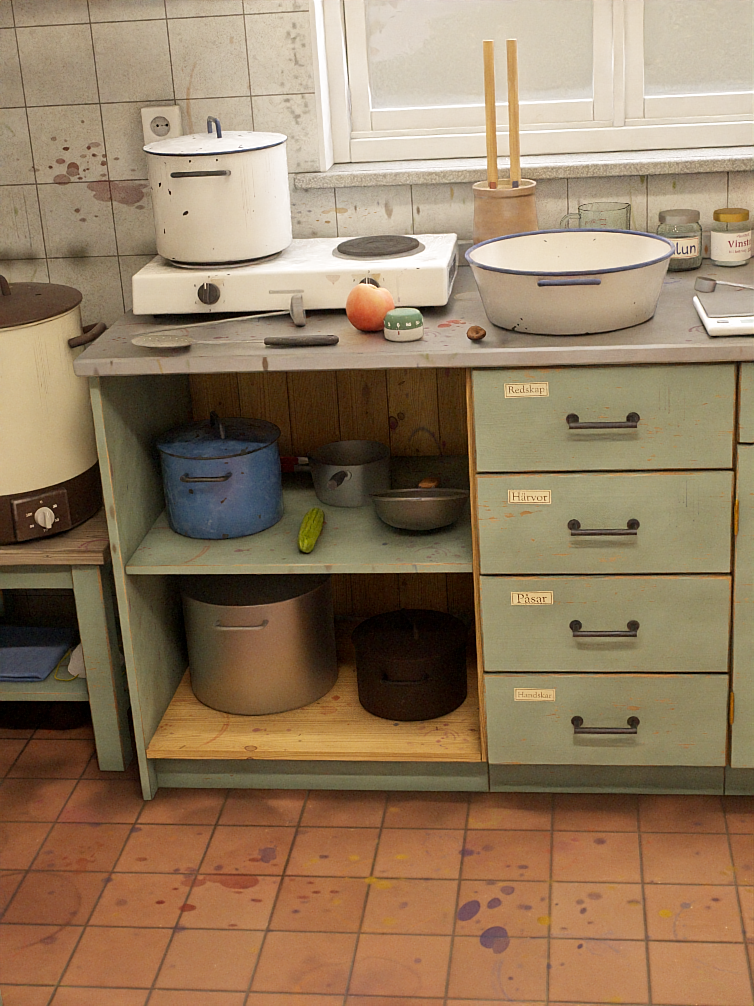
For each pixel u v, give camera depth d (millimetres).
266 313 2749
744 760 2662
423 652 2829
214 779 2886
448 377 3100
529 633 2626
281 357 2485
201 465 2744
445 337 2521
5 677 3054
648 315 2532
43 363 2748
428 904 2517
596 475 2512
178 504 2799
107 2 2937
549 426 2491
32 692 3001
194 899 2569
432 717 2863
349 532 2795
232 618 2852
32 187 3084
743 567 2536
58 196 3084
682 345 2399
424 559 2658
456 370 3092
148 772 2847
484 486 2541
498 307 2526
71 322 2799
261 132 2811
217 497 2763
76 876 2652
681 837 2651
